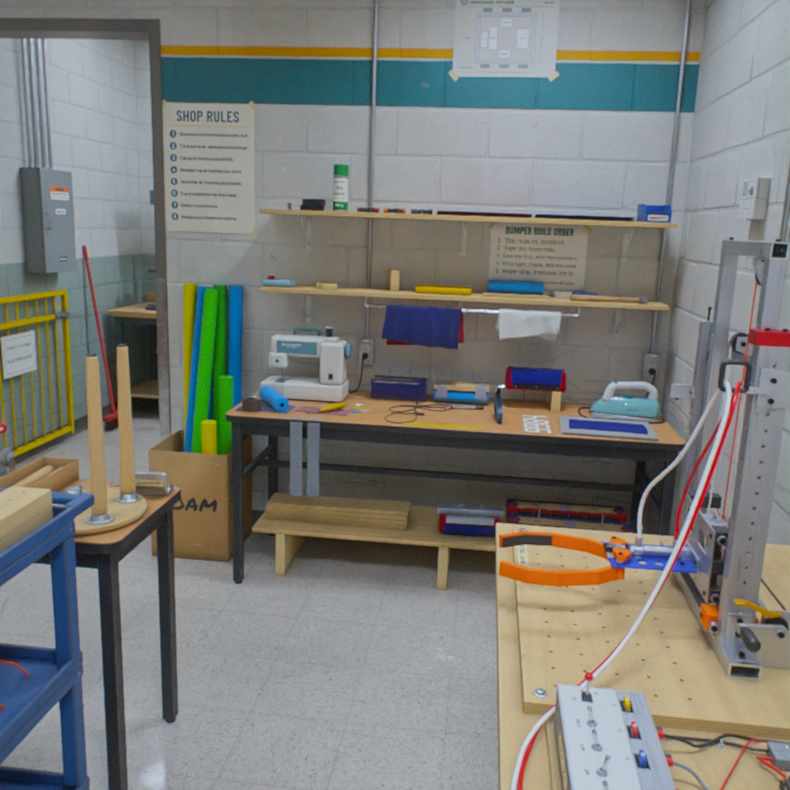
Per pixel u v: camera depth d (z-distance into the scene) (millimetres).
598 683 1211
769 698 1187
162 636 2302
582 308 3468
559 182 3369
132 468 2058
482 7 3258
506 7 3247
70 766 1757
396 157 3429
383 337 3339
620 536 1800
